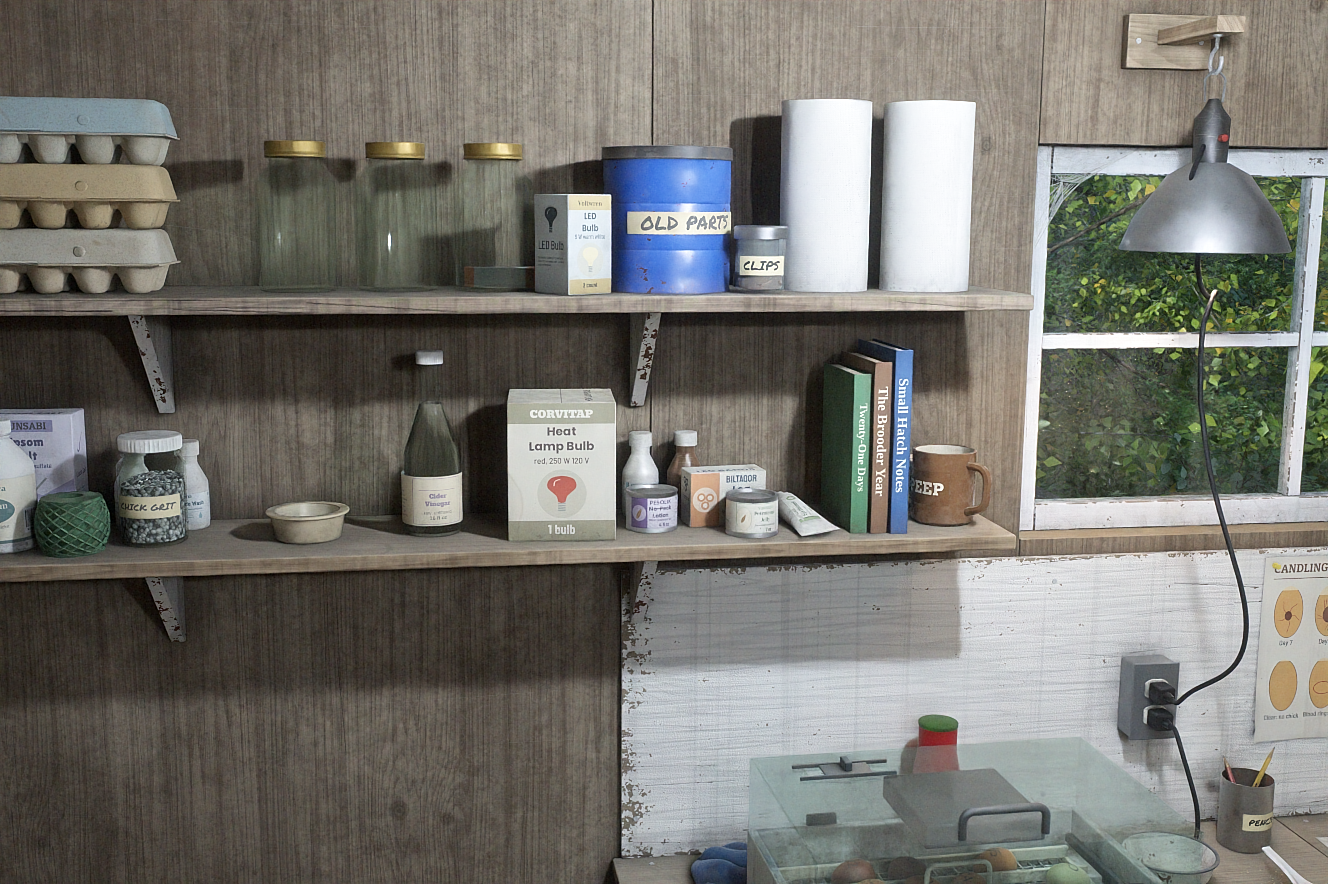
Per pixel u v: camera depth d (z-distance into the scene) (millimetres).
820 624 1958
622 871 1935
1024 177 1912
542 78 1794
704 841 1983
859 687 1982
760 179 1857
